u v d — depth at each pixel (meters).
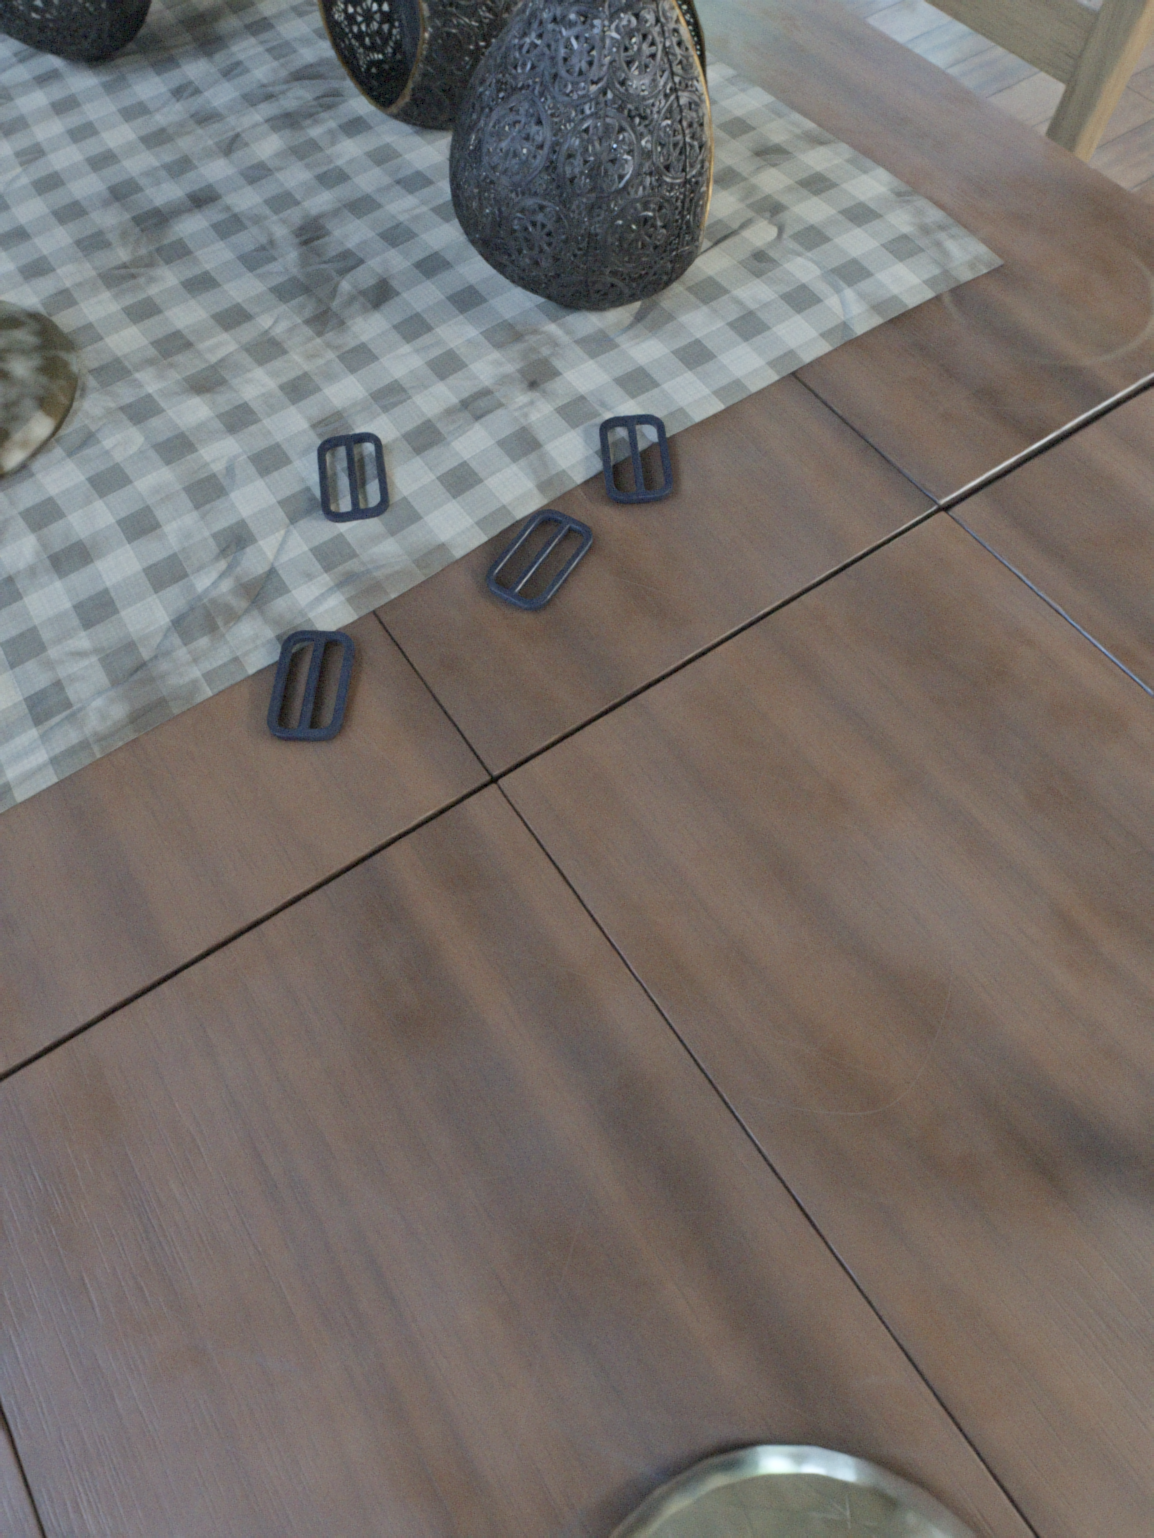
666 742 0.358
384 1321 0.279
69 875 0.343
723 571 0.391
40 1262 0.289
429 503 0.410
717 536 0.399
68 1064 0.314
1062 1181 0.288
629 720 0.362
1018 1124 0.295
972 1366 0.268
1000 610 0.378
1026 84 1.797
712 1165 0.294
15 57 0.574
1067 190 0.487
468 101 0.413
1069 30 0.775
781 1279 0.280
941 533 0.395
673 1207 0.289
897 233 0.475
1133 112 1.748
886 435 0.420
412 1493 0.261
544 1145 0.298
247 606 0.390
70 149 0.532
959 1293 0.276
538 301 0.464
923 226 0.476
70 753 0.364
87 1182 0.298
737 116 0.521
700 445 0.421
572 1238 0.286
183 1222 0.292
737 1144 0.296
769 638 0.376
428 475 0.417
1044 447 0.418
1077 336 0.441
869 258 0.468
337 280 0.476
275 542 0.404
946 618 0.377
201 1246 0.289
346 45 0.534
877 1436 0.262
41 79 0.563
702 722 0.361
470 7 0.464
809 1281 0.279
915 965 0.318
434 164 0.514
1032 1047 0.305
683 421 0.426
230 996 0.322
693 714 0.363
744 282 0.464
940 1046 0.306
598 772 0.353
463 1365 0.273
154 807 0.354
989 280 0.460
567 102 0.380
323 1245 0.288
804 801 0.345
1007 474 0.410
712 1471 0.254
